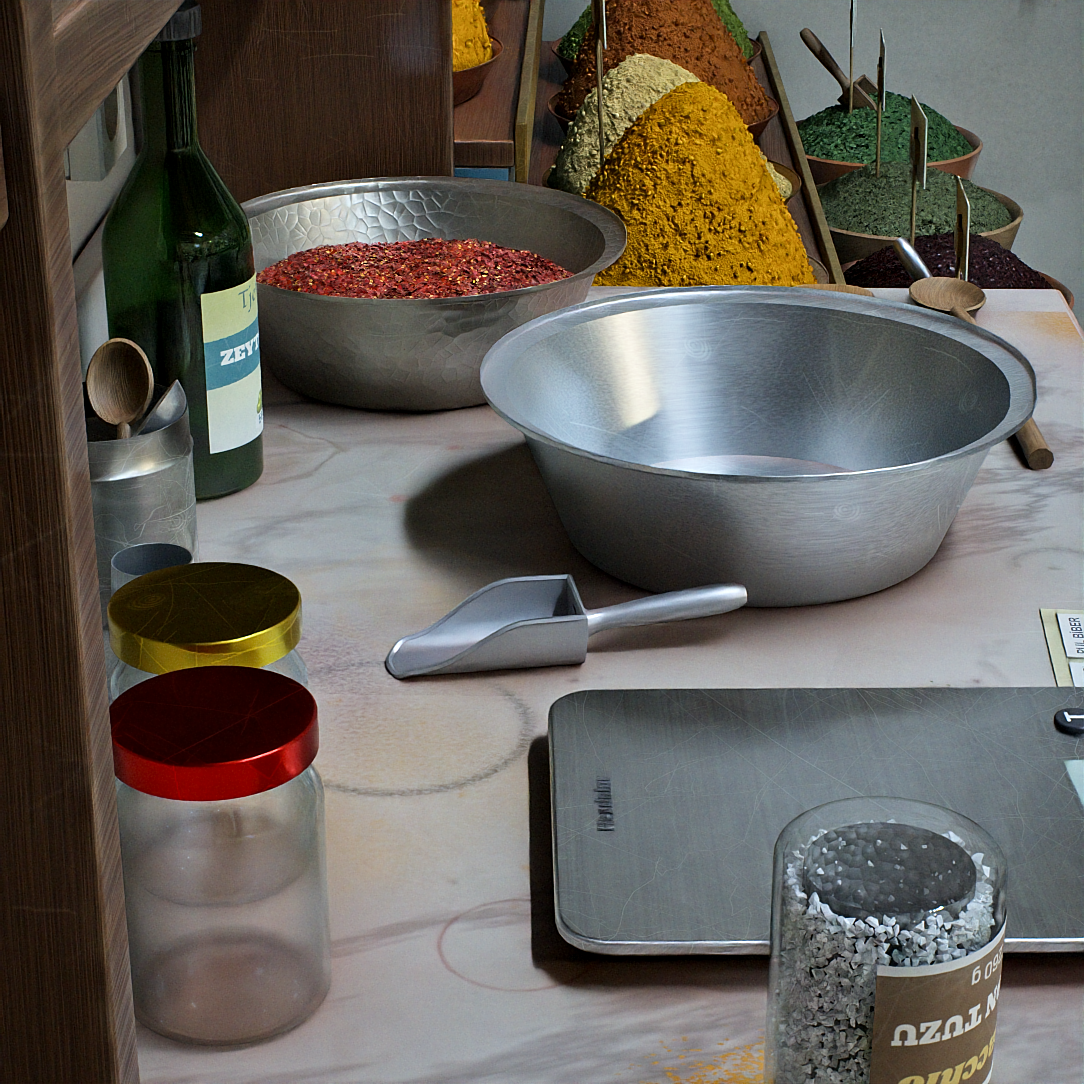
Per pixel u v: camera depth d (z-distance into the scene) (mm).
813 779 917
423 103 1506
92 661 421
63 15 423
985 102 2586
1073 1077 778
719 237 1614
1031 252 2653
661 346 1257
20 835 427
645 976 830
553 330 1221
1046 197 2627
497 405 1118
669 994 820
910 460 1222
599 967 835
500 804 939
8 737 419
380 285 1363
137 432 1073
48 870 430
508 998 818
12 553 405
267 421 1323
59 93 413
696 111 1621
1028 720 961
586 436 1228
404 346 1300
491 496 1225
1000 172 2617
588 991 822
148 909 869
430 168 1523
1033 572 1140
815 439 1259
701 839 876
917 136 1892
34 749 420
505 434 1306
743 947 815
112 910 441
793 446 1263
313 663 1051
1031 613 1098
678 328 1260
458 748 980
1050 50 2562
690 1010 812
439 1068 782
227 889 882
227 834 918
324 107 1508
